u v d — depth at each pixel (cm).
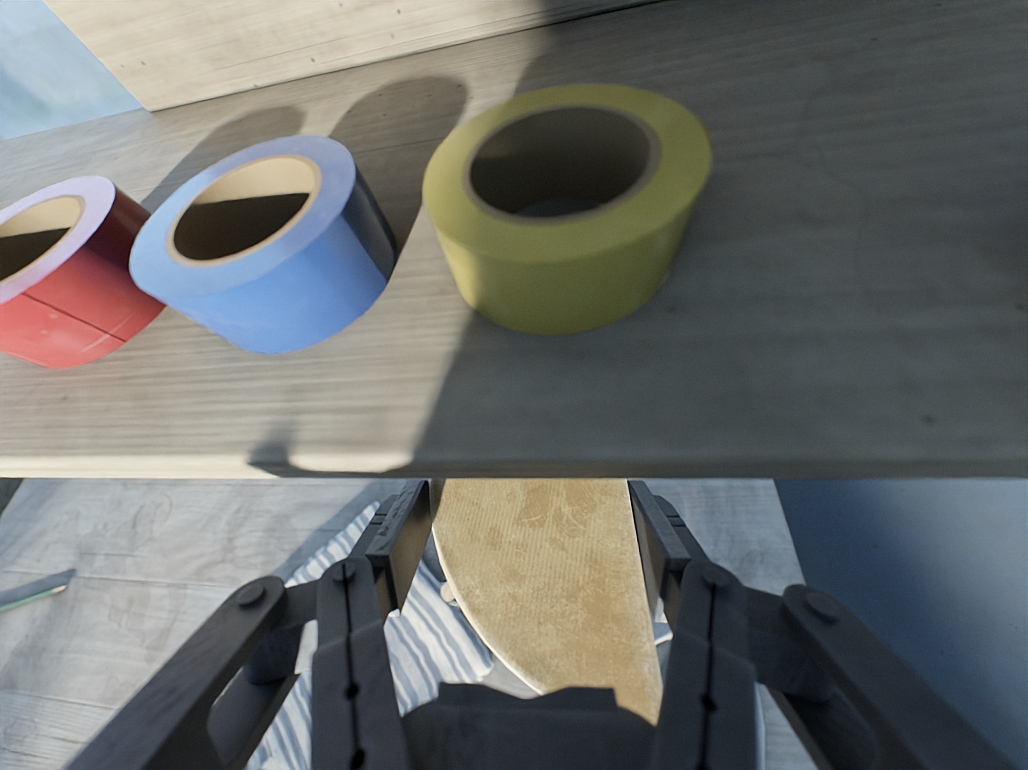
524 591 9.7
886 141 7.3
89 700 40.5
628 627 9.0
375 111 11.8
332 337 7.4
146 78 14.3
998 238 5.8
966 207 6.2
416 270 7.9
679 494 39.9
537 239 5.0
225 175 7.5
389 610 8.8
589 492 10.7
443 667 35.3
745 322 5.9
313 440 6.3
